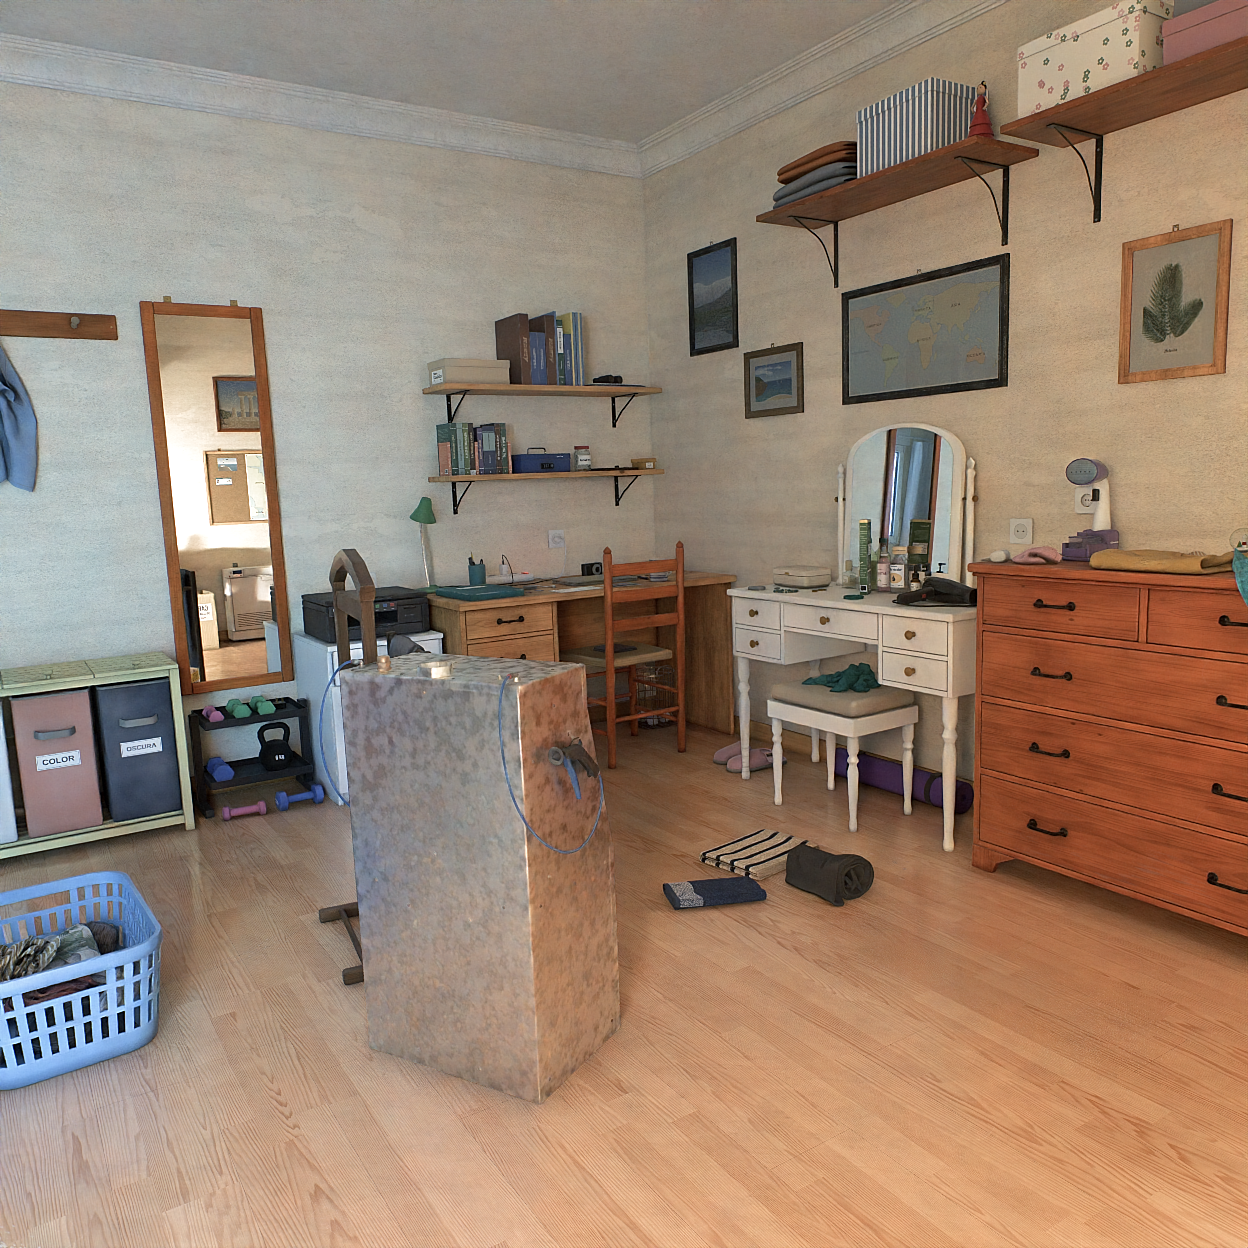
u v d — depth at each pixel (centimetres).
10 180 350.7
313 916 286.7
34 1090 207.0
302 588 419.5
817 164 354.6
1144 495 296.2
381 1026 215.3
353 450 425.0
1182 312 280.7
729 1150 180.6
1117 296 296.4
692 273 461.5
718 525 467.6
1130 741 257.9
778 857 310.4
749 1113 190.9
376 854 208.4
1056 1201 165.1
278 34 345.8
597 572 476.9
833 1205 166.1
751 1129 186.2
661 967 249.2
